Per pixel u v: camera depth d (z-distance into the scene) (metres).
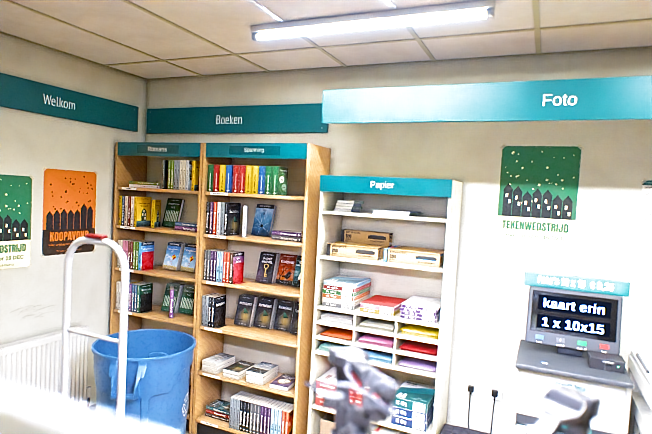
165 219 3.882
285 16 2.439
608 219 2.698
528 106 2.483
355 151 3.301
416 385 3.084
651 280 2.622
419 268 2.780
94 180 3.641
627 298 2.670
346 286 2.994
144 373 2.805
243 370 3.433
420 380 3.144
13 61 3.039
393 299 3.104
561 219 2.793
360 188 2.898
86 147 3.560
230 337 3.745
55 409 0.357
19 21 2.737
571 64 2.753
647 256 2.627
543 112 2.455
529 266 2.871
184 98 3.886
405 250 2.871
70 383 3.463
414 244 3.138
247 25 2.600
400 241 3.175
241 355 3.707
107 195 3.760
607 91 2.338
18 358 3.105
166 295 3.861
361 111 2.853
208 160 3.452
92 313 3.711
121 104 3.795
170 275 3.590
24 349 3.133
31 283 3.250
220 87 3.741
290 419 3.245
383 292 3.232
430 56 2.960
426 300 2.993
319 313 3.098
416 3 2.192
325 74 3.377
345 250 3.016
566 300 2.567
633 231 2.651
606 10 2.156
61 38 3.017
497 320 2.952
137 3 2.373
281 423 3.247
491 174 2.945
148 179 4.043
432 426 2.884
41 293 3.320
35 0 2.406
